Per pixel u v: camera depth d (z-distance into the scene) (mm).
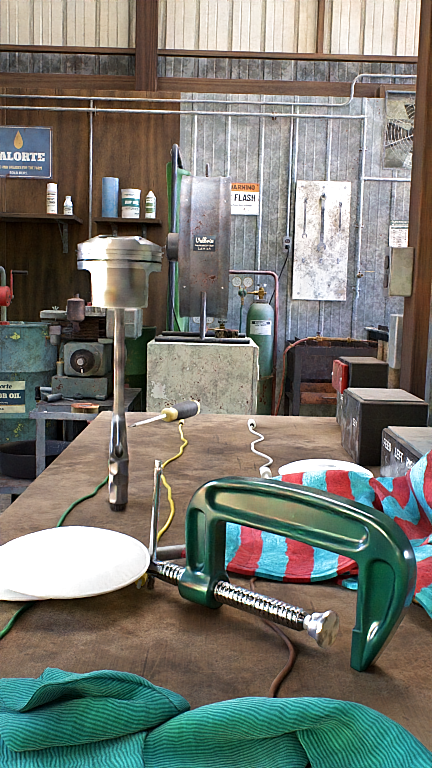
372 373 1347
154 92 5097
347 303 5262
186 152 5142
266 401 4863
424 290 1554
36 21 5226
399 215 5194
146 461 1095
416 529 718
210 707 401
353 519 493
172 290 3603
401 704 455
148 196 5040
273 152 5143
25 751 393
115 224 5106
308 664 502
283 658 509
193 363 2940
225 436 1306
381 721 380
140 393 3593
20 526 778
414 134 1591
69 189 5169
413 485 737
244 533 746
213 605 572
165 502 882
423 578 583
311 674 489
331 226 5175
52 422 4957
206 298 3040
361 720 383
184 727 395
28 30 5233
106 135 5129
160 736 397
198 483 975
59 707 407
